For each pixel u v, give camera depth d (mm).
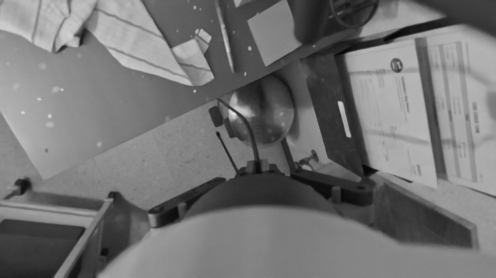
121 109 435
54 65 402
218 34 443
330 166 856
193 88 453
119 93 430
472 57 325
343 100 499
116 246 1391
